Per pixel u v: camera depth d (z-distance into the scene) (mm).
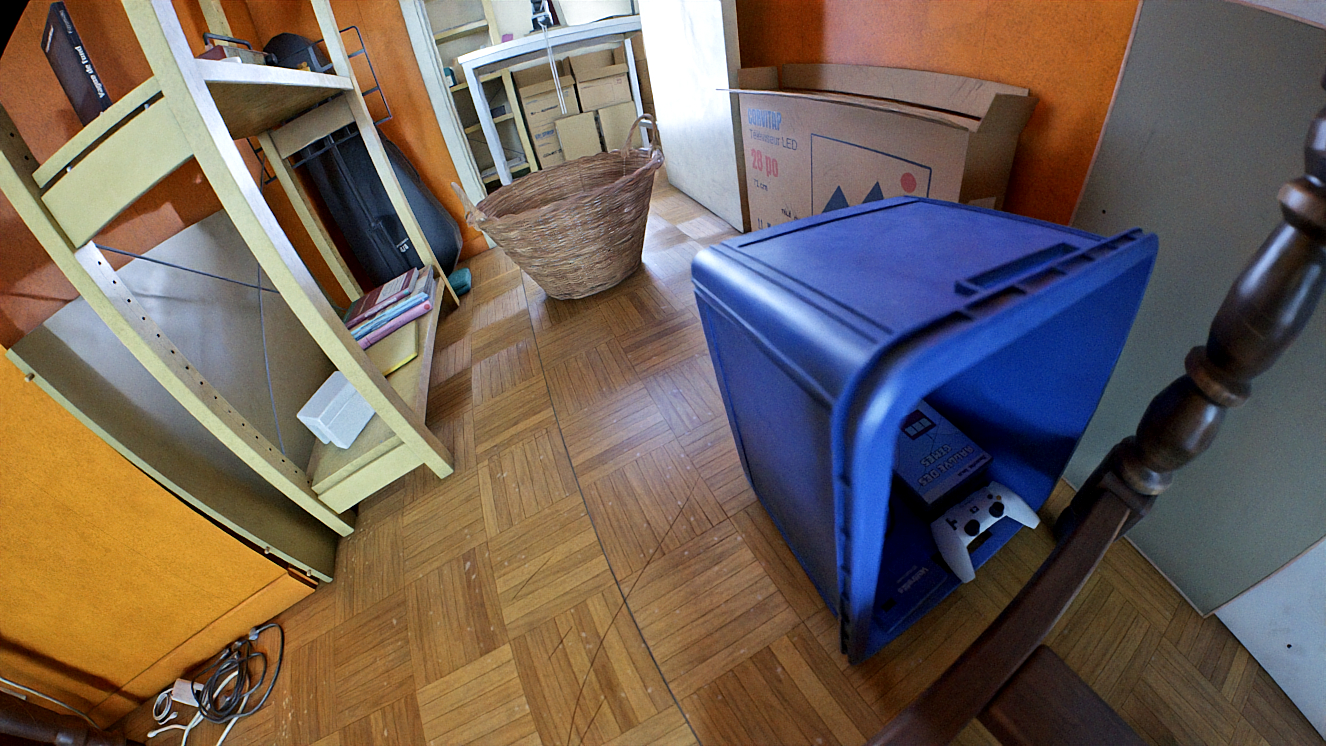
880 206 421
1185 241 327
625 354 825
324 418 456
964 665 296
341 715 314
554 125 2069
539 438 674
